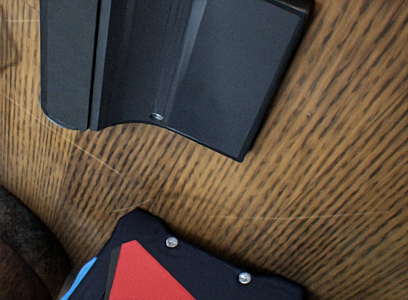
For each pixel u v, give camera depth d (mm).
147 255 111
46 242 415
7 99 330
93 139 309
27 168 374
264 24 192
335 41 191
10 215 405
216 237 308
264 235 283
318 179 238
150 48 217
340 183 232
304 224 261
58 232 415
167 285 102
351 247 254
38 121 327
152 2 200
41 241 412
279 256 288
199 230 312
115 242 319
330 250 264
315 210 251
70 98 238
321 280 283
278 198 259
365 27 182
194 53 215
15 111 334
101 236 381
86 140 313
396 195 220
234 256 311
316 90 208
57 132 324
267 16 189
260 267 304
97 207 357
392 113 197
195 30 207
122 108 243
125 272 109
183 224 317
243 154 242
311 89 209
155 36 213
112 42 210
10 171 390
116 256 116
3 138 364
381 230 237
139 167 303
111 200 342
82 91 231
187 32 209
